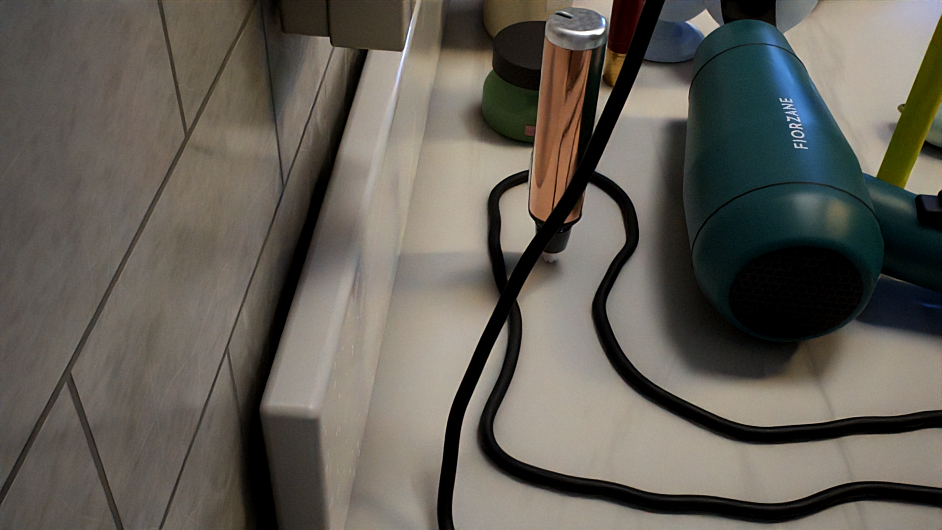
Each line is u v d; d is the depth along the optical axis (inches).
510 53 22.86
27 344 6.86
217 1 10.40
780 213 17.15
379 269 17.25
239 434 12.65
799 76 20.67
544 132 18.06
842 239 16.97
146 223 8.85
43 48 6.77
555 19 16.92
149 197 8.87
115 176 8.10
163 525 10.02
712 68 21.61
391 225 18.49
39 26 6.69
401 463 16.68
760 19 24.38
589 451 17.01
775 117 18.93
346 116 18.59
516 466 16.46
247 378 12.80
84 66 7.40
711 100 20.58
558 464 16.79
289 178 14.27
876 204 18.71
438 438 17.09
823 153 18.19
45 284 7.05
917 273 18.94
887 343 19.19
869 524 16.20
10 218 6.50
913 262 18.79
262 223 12.92
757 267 17.31
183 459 10.47
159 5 8.79
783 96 19.62
